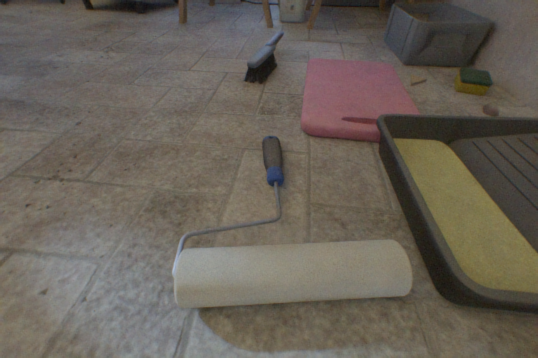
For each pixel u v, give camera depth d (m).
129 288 0.281
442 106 0.605
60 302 0.271
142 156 0.454
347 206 0.373
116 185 0.400
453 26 0.722
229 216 0.357
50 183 0.402
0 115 0.550
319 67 0.712
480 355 0.241
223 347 0.241
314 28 1.150
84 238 0.328
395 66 0.801
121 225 0.344
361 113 0.521
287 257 0.248
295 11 1.184
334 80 0.645
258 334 0.249
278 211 0.331
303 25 1.190
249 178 0.415
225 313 0.263
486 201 0.352
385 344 0.245
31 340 0.247
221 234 0.335
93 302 0.271
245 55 0.866
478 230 0.320
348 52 0.901
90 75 0.722
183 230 0.339
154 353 0.238
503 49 0.691
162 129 0.520
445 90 0.671
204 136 0.503
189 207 0.368
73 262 0.304
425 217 0.278
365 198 0.385
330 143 0.489
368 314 0.264
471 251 0.298
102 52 0.870
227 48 0.922
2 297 0.275
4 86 0.655
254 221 0.317
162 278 0.290
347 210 0.367
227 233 0.336
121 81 0.696
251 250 0.257
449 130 0.449
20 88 0.649
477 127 0.443
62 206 0.367
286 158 0.454
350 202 0.378
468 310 0.269
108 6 1.446
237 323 0.256
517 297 0.217
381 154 0.446
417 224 0.316
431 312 0.267
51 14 1.251
